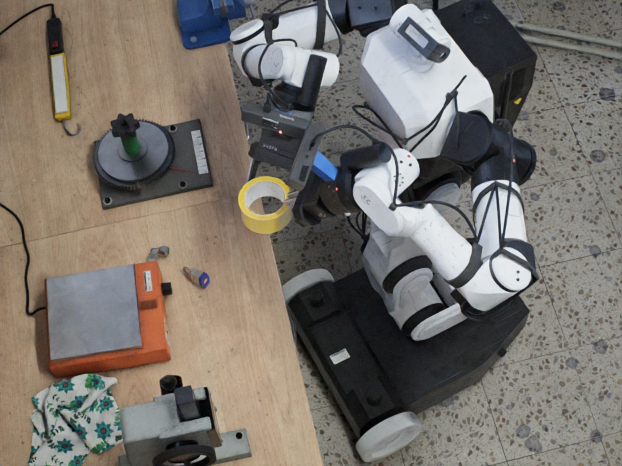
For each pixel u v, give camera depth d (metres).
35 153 2.508
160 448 1.775
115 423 2.146
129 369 2.210
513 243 1.765
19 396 2.185
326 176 1.789
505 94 1.953
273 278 2.310
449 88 1.941
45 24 2.724
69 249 2.367
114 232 2.385
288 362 2.207
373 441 2.851
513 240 1.768
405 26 1.874
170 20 2.710
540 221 3.396
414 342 3.010
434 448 3.019
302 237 3.397
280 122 1.854
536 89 3.672
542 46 3.773
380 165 1.745
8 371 2.216
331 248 3.373
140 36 2.686
